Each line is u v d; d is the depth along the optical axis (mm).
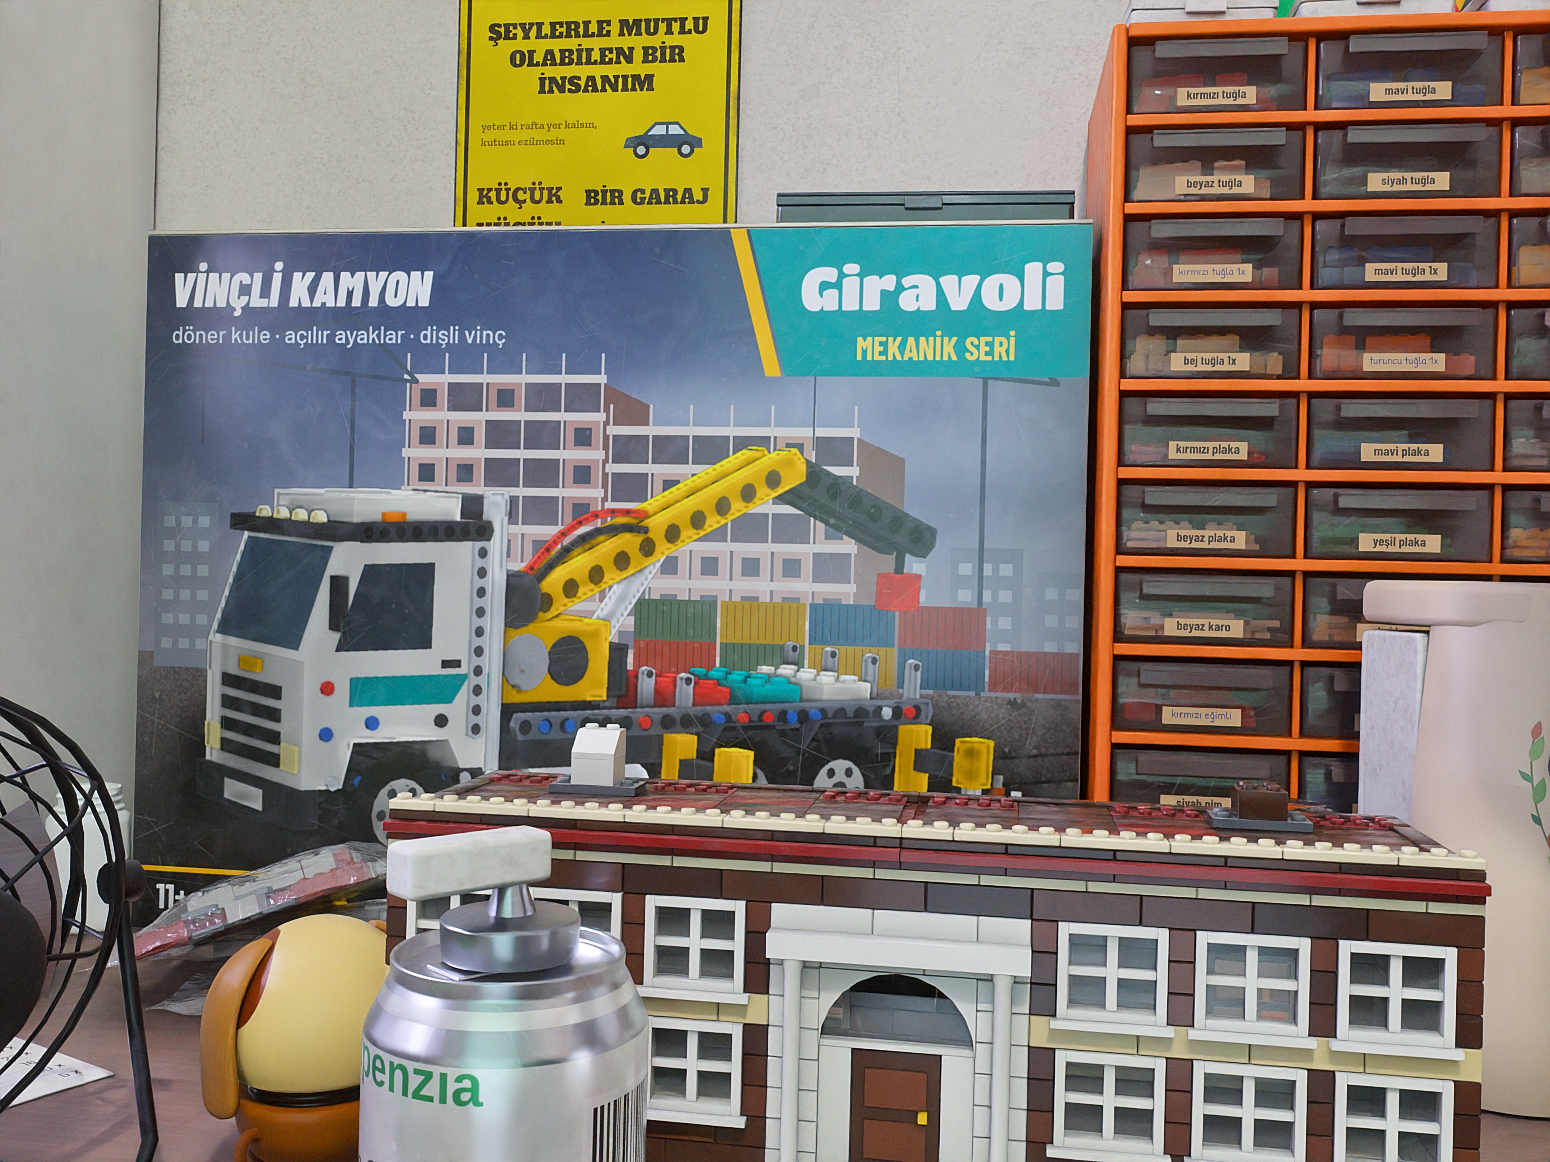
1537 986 589
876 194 800
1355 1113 483
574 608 810
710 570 799
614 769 499
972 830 422
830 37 923
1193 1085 408
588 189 942
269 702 837
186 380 846
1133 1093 458
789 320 793
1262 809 459
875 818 463
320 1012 480
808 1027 428
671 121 934
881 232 785
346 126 972
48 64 867
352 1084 488
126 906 516
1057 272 771
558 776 529
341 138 972
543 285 814
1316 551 733
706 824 434
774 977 430
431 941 371
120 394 948
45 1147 531
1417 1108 430
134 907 849
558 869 442
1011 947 414
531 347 815
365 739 828
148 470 849
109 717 944
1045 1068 416
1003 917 419
